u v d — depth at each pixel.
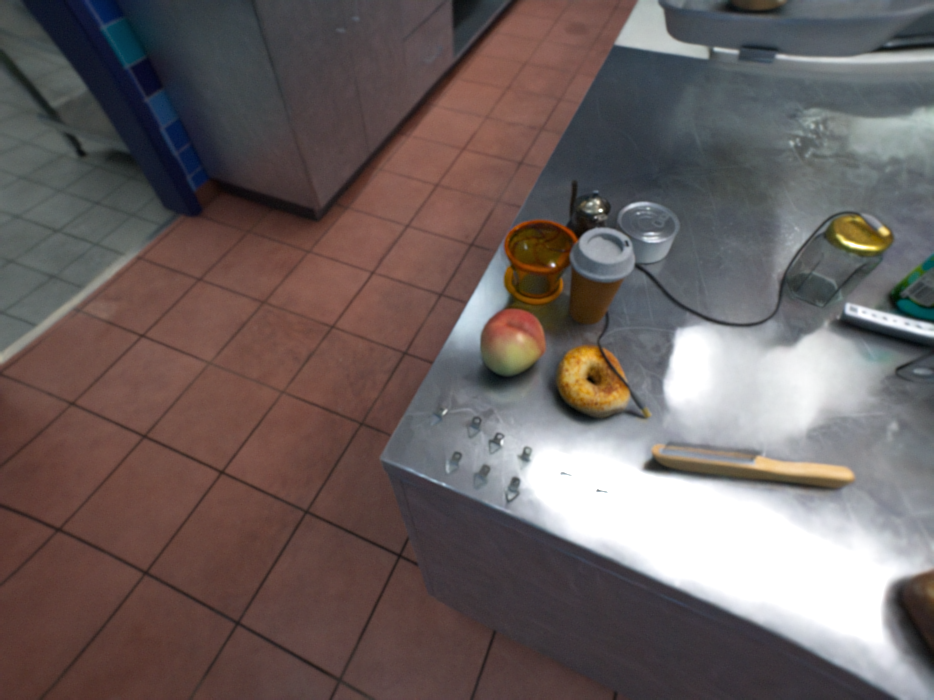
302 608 1.316
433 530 0.734
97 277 2.025
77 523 1.460
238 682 1.229
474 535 0.664
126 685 1.240
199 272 2.031
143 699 1.223
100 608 1.333
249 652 1.263
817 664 0.491
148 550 1.410
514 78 2.879
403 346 1.797
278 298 1.943
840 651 0.476
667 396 0.629
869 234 0.639
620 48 1.159
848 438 0.593
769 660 0.542
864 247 0.625
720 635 0.552
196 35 1.674
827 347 0.668
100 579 1.372
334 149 2.037
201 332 1.853
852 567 0.514
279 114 1.780
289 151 1.899
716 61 1.112
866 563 0.517
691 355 0.664
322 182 2.030
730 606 0.493
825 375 0.643
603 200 0.712
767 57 0.644
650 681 0.884
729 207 0.833
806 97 1.016
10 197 2.312
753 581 0.506
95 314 1.912
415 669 1.233
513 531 0.583
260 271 2.029
